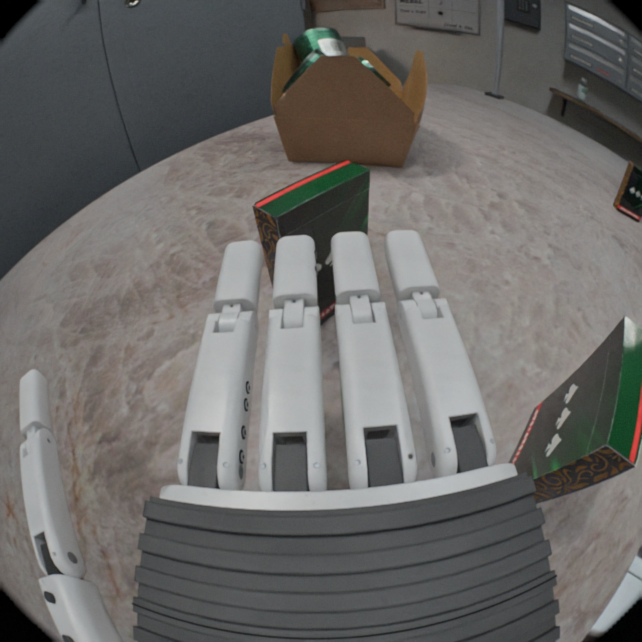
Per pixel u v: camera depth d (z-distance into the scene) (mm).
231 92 580
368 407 68
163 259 257
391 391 71
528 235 254
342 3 1500
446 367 74
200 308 216
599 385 80
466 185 313
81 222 339
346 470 143
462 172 335
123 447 150
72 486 128
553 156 414
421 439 150
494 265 228
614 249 244
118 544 110
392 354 78
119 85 379
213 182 346
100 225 320
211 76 517
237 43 494
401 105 265
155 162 555
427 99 619
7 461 126
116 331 207
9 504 102
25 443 62
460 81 1501
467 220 268
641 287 205
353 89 260
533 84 1149
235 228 276
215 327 89
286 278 98
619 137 905
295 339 83
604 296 201
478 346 183
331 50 306
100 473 137
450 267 228
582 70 813
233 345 83
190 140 590
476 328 192
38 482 51
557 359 170
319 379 76
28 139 292
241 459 66
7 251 366
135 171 534
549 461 87
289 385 73
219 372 77
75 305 230
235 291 96
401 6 1280
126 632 68
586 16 407
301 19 539
